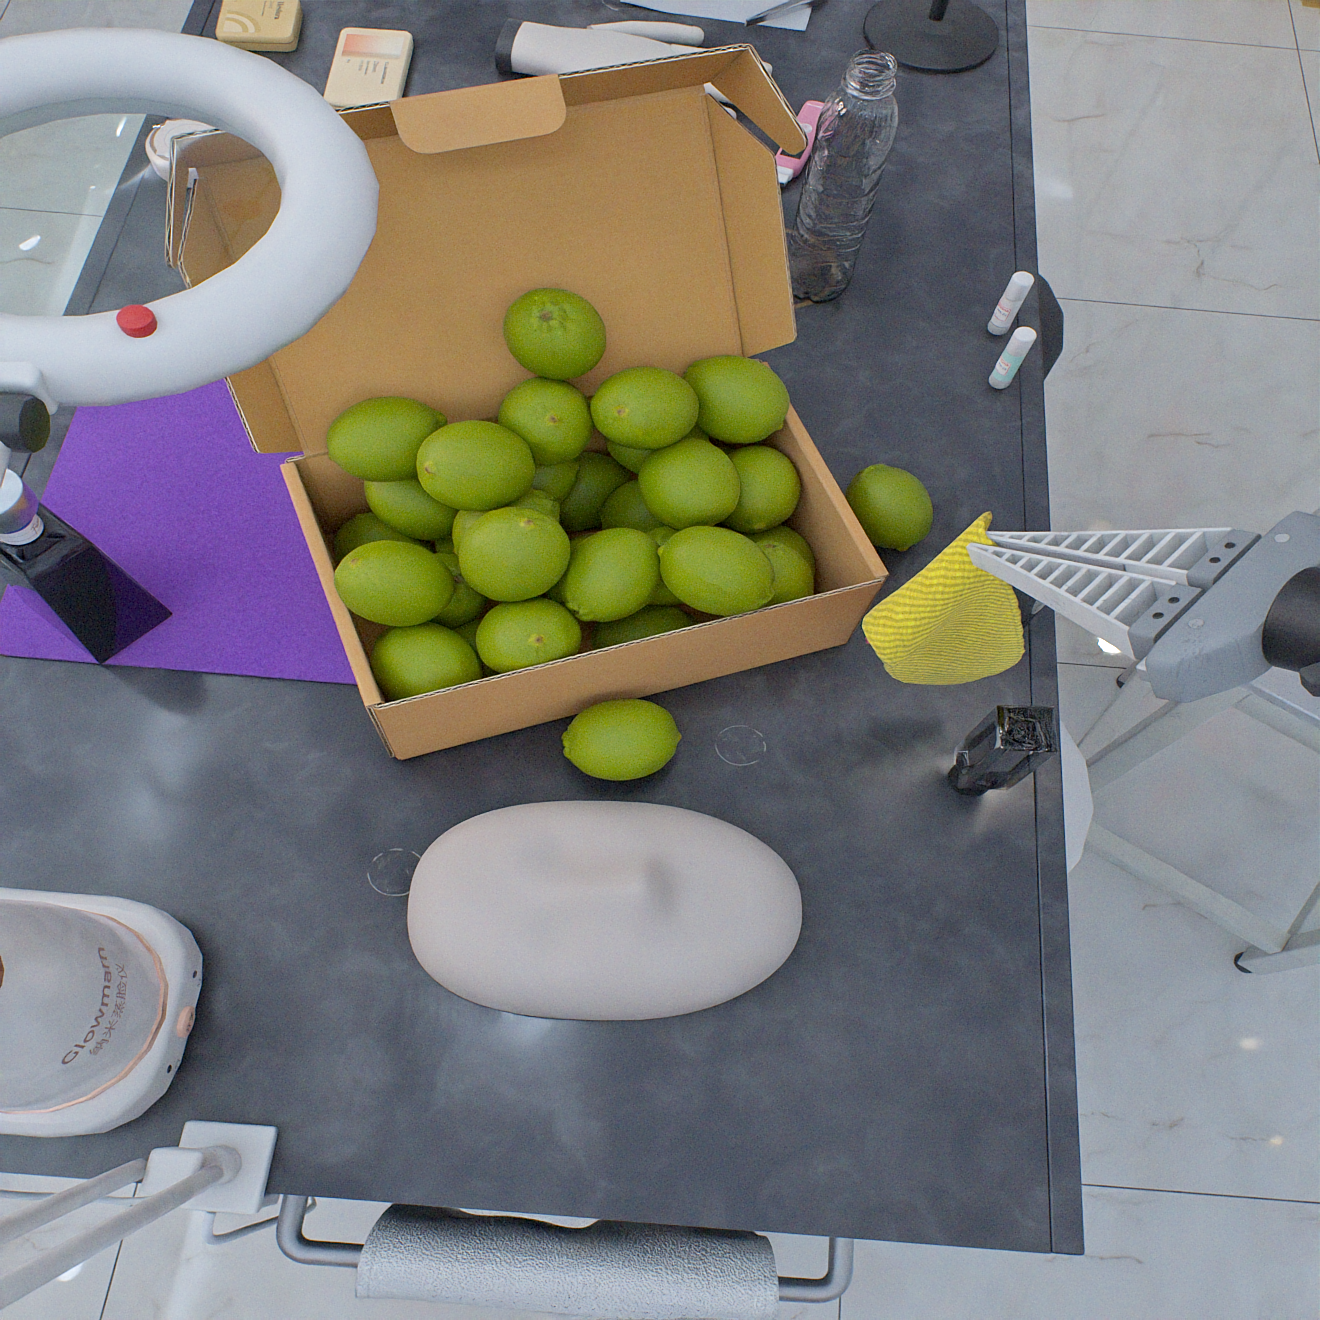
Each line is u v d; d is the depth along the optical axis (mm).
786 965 767
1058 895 795
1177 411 2029
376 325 746
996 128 1111
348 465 736
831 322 1001
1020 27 1174
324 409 764
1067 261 2167
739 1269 772
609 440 815
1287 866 1685
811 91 1121
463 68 1114
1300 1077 1560
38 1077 600
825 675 858
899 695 854
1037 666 869
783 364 979
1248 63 2424
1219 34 2459
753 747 831
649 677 804
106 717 819
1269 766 1751
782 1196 708
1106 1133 1520
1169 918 1645
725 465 768
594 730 774
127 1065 669
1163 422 2017
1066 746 1116
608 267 770
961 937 780
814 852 800
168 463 906
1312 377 2074
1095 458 1978
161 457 909
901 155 1090
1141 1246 1465
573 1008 717
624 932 705
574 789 812
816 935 776
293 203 405
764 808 812
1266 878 1676
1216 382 2060
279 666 838
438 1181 703
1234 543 542
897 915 784
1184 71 2405
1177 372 2066
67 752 807
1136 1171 1502
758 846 757
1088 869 1670
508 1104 723
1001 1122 731
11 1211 1426
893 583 894
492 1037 740
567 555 724
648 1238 803
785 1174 713
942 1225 705
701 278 791
